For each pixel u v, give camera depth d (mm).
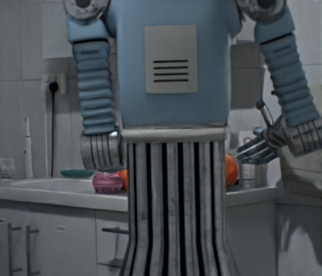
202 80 1840
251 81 2705
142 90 1852
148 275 1856
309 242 2580
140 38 1851
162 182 1846
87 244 2583
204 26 1839
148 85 1848
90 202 2544
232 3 1869
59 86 3304
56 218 2680
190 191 1837
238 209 2533
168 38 1842
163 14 1844
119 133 1946
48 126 3417
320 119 1975
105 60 1937
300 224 2600
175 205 1841
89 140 1939
